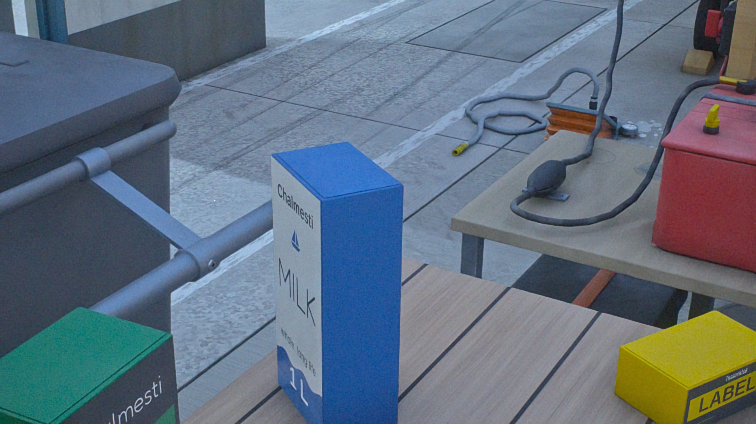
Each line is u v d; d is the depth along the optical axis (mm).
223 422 814
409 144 3662
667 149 1611
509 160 3545
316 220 718
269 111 3953
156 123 1385
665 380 801
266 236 2998
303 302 772
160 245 1500
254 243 2961
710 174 1578
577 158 1938
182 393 2301
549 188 1805
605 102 2147
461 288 1011
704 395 799
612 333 940
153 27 4055
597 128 2093
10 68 1348
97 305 1099
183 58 4250
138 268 1470
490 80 4330
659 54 4702
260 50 4675
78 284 1371
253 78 4312
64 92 1301
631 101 4114
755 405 844
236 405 834
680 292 1937
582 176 1934
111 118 1321
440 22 5149
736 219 1582
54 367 520
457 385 864
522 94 4173
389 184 729
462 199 3252
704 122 1670
